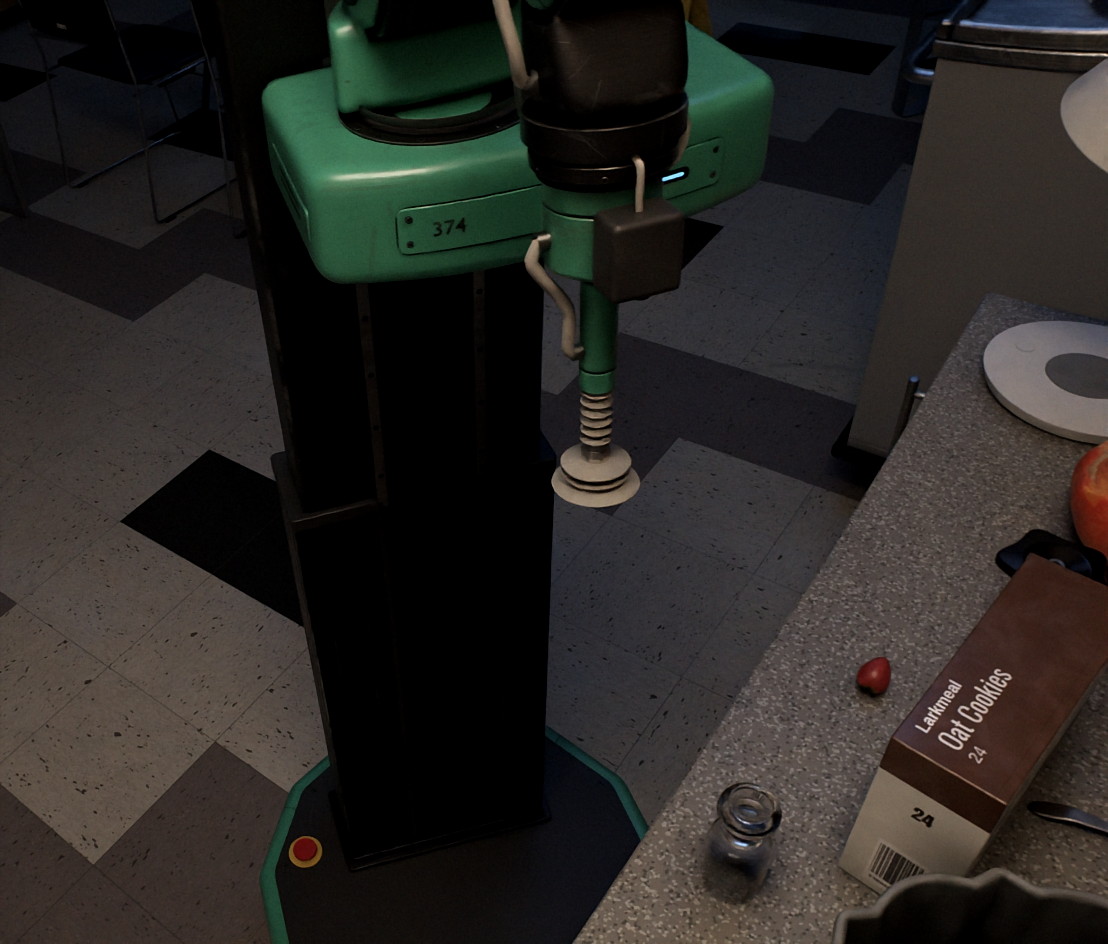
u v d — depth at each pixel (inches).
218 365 113.70
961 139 63.88
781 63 149.49
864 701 31.68
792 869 28.23
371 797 54.47
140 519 97.06
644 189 17.80
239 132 31.46
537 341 38.30
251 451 102.03
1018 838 27.74
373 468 40.63
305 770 74.74
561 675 77.55
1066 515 35.68
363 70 26.18
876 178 122.64
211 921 67.53
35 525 98.58
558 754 61.53
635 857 29.22
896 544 35.96
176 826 72.97
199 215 140.07
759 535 84.71
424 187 25.01
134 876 70.65
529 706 52.42
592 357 20.34
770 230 117.41
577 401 100.39
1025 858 27.32
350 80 26.28
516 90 21.10
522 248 26.27
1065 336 41.59
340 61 26.08
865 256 111.16
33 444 107.97
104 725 80.26
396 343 37.16
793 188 123.41
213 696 80.76
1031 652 25.19
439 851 58.16
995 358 41.23
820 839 28.71
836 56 149.04
